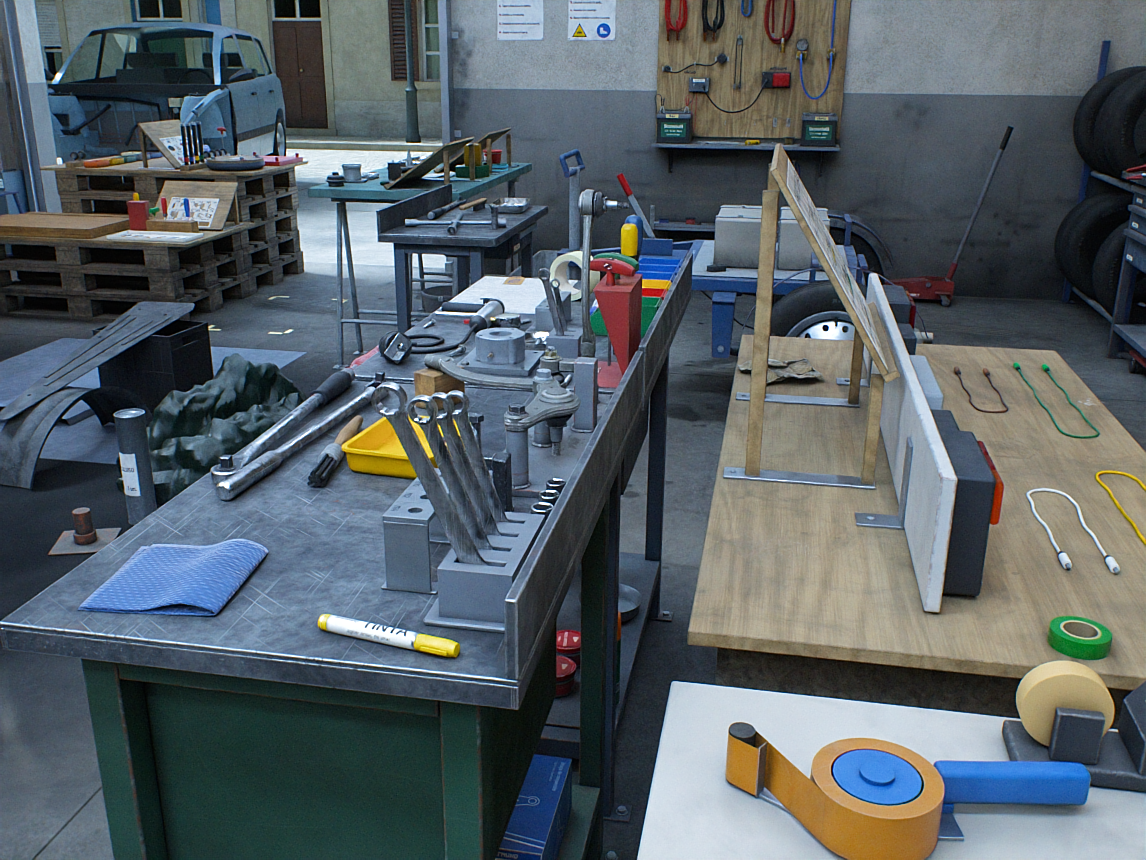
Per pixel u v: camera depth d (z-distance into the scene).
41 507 3.517
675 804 0.952
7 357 5.238
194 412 3.803
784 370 2.130
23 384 4.624
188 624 1.047
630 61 6.638
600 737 1.885
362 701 1.032
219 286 6.231
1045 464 1.698
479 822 1.052
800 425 1.870
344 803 1.130
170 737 1.147
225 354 5.316
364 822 1.134
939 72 6.328
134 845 1.150
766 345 1.567
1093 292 6.114
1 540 3.277
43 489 3.661
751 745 0.958
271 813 1.154
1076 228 6.043
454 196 4.665
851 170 6.596
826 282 4.050
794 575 1.329
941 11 6.223
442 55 6.741
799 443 1.783
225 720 1.125
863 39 6.349
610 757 2.050
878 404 1.563
